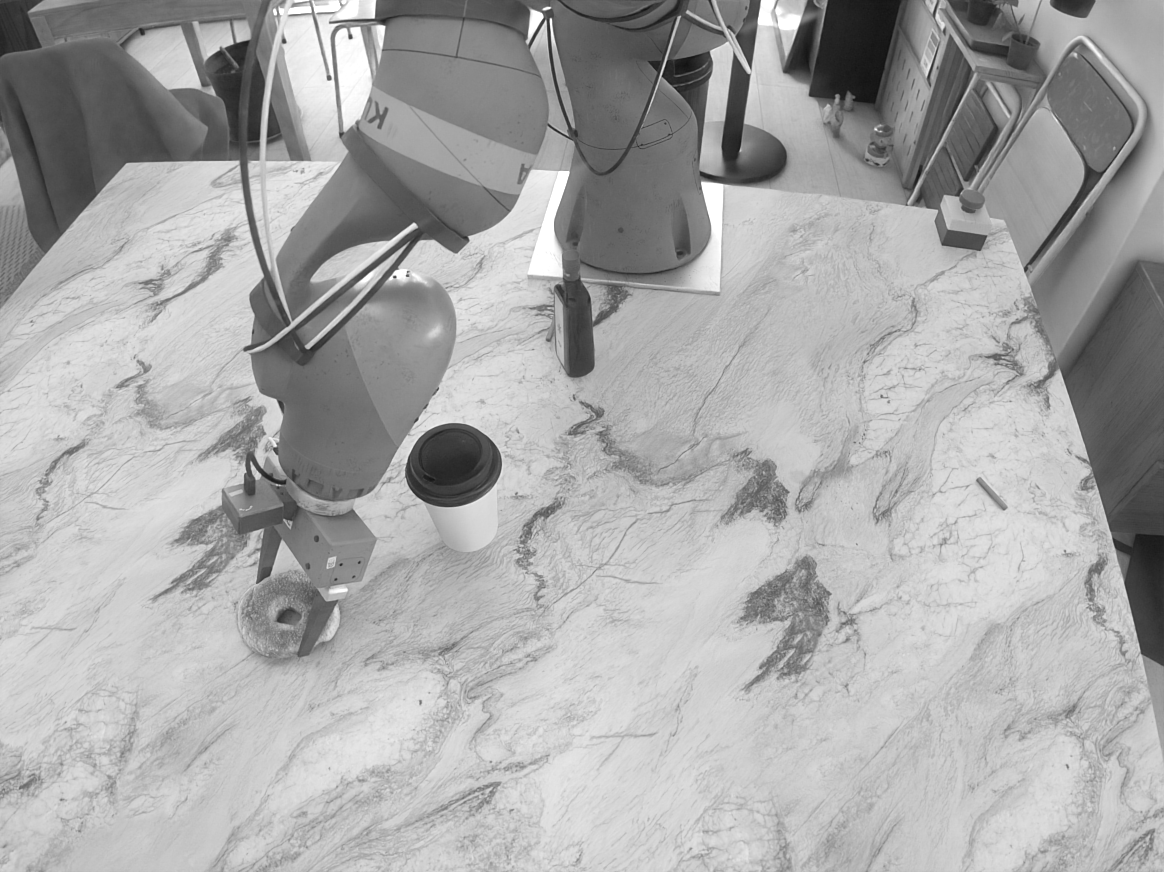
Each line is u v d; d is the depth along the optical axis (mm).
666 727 693
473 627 756
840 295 1064
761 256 1116
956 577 786
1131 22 1301
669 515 837
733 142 2595
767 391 950
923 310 1047
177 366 982
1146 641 1494
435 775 664
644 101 935
